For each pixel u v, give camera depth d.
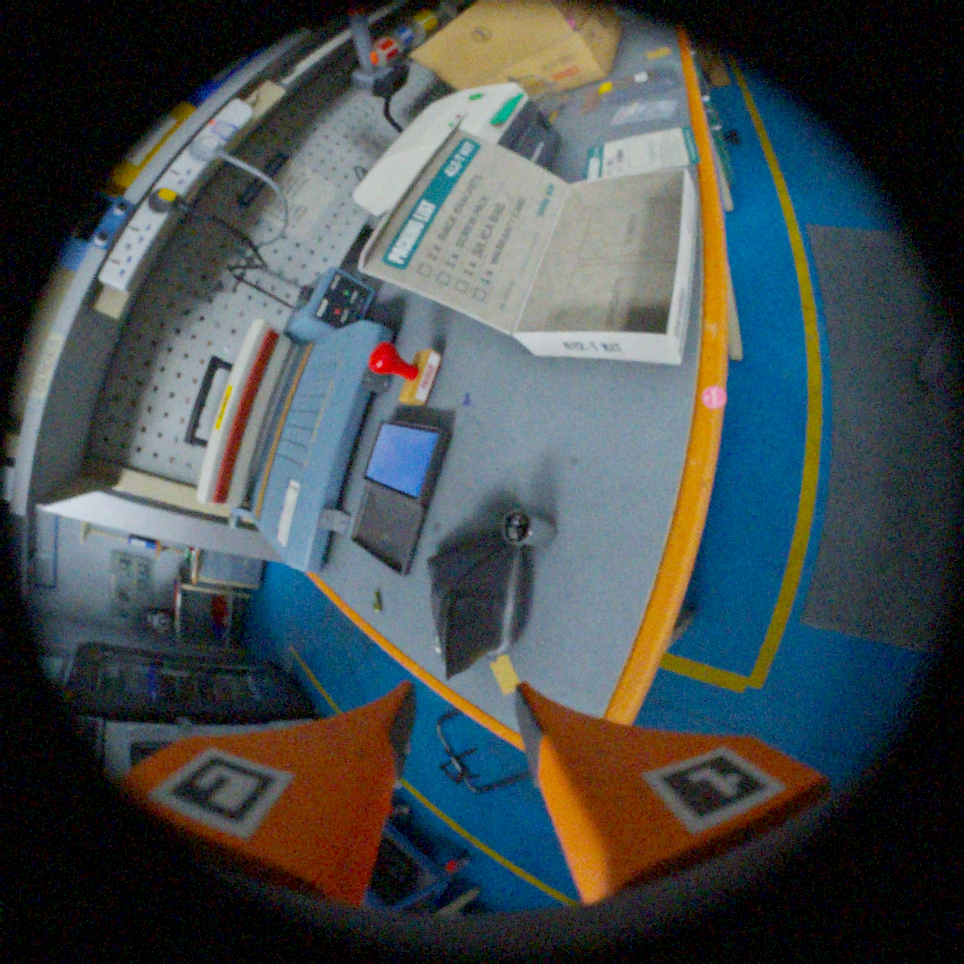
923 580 0.433
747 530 0.831
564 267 0.308
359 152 0.591
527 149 0.332
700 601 0.867
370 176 0.350
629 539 0.223
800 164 0.749
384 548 0.368
